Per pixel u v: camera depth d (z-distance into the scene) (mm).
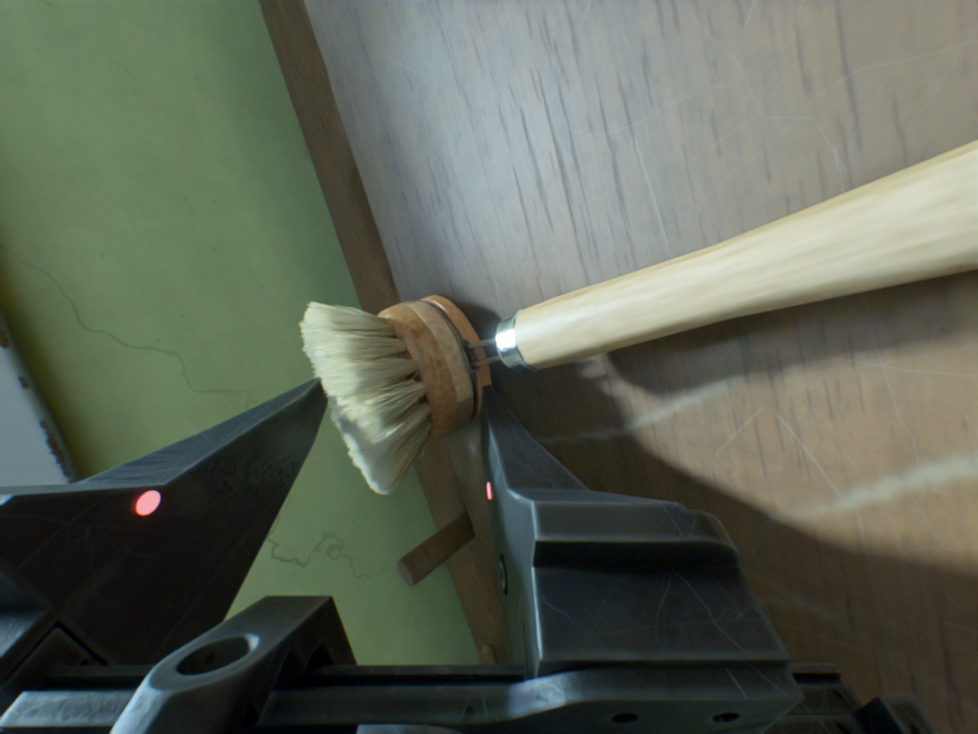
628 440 103
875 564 72
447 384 112
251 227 226
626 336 69
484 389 118
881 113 55
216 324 210
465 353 119
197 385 203
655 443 97
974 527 61
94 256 181
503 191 107
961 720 70
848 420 68
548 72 88
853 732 52
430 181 127
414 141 127
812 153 61
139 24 199
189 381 201
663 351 89
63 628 57
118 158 189
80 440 173
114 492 62
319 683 56
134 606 68
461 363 114
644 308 64
